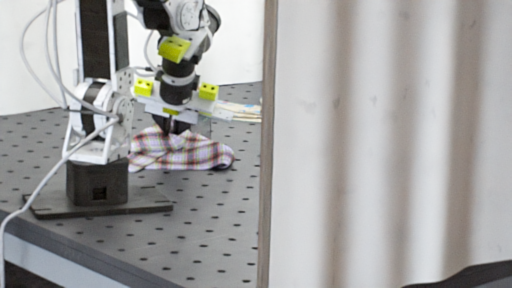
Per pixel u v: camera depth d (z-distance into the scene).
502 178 1.973
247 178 2.407
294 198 1.724
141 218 2.160
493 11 1.904
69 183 2.210
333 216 1.770
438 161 1.869
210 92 2.455
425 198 1.875
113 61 2.159
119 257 1.973
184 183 2.365
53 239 2.085
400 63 1.794
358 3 1.738
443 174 1.877
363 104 1.774
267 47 1.679
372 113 1.782
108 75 2.171
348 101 1.758
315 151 1.725
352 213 1.802
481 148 1.944
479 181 1.955
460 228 1.935
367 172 1.798
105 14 2.141
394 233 1.846
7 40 2.814
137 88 2.450
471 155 1.931
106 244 2.029
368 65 1.765
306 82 1.697
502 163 1.967
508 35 1.924
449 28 1.833
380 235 1.828
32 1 2.833
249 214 2.196
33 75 2.231
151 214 2.182
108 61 2.164
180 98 2.440
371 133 1.788
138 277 1.937
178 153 2.511
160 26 2.318
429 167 1.867
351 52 1.746
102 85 2.180
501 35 1.919
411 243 1.881
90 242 2.036
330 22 1.700
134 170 2.427
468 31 1.868
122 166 2.180
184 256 1.985
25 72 2.853
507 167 1.974
